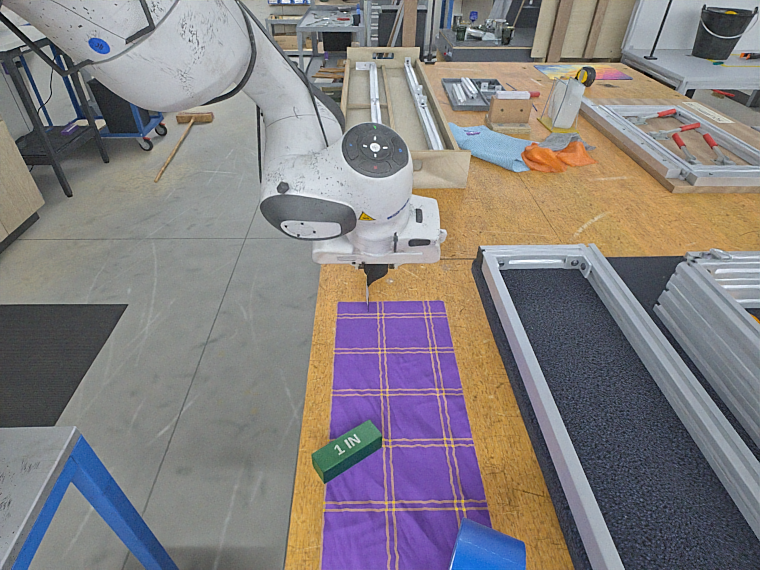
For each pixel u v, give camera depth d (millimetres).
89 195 2894
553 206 942
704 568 343
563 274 638
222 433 1528
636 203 954
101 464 558
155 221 2636
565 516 377
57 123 3469
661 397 470
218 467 1431
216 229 2566
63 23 258
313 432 518
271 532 1276
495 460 491
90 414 1585
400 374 585
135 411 1596
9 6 249
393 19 3557
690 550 353
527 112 1274
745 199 971
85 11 253
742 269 548
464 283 737
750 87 2522
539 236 850
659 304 587
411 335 641
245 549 1241
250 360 1788
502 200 962
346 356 609
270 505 1337
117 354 1811
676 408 453
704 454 416
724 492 389
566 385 482
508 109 1270
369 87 1606
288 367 1760
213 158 3361
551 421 418
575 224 885
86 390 1668
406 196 500
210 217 2673
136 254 2368
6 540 413
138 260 2325
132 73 293
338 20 3235
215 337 1888
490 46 3235
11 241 2447
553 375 493
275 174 490
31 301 2067
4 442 492
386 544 423
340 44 4059
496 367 595
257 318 1980
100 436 1517
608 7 3031
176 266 2284
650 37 3012
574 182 1032
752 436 429
